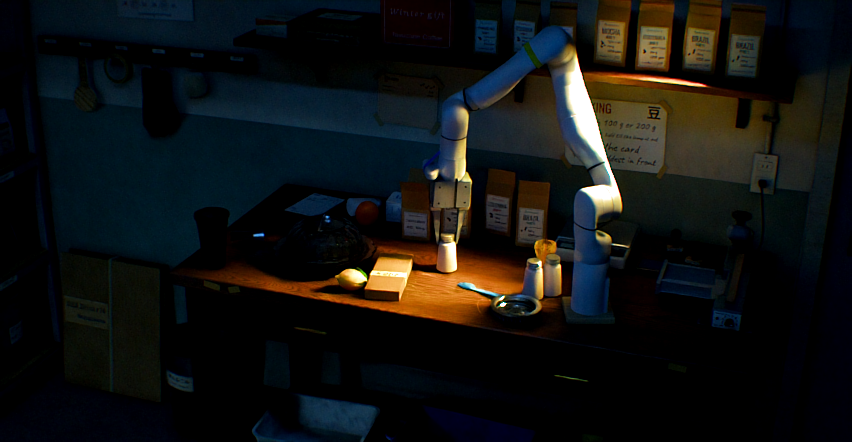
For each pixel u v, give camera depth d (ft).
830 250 10.719
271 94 12.079
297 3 11.577
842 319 10.929
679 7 10.272
